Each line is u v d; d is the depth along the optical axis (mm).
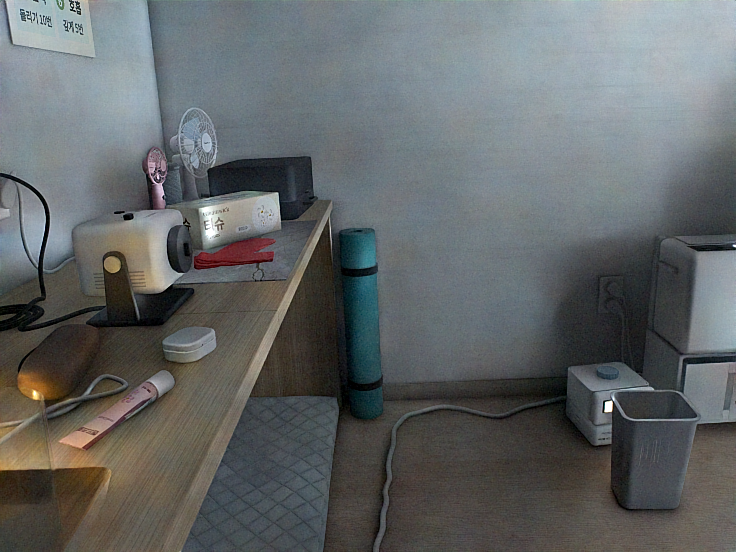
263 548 1312
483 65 1756
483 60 1752
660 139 1803
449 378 2033
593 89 1767
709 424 1782
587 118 1791
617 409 1429
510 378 2029
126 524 410
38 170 1140
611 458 1505
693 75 1749
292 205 1529
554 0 1701
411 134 1815
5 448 513
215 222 1248
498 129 1805
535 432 1803
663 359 1770
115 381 640
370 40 1742
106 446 511
